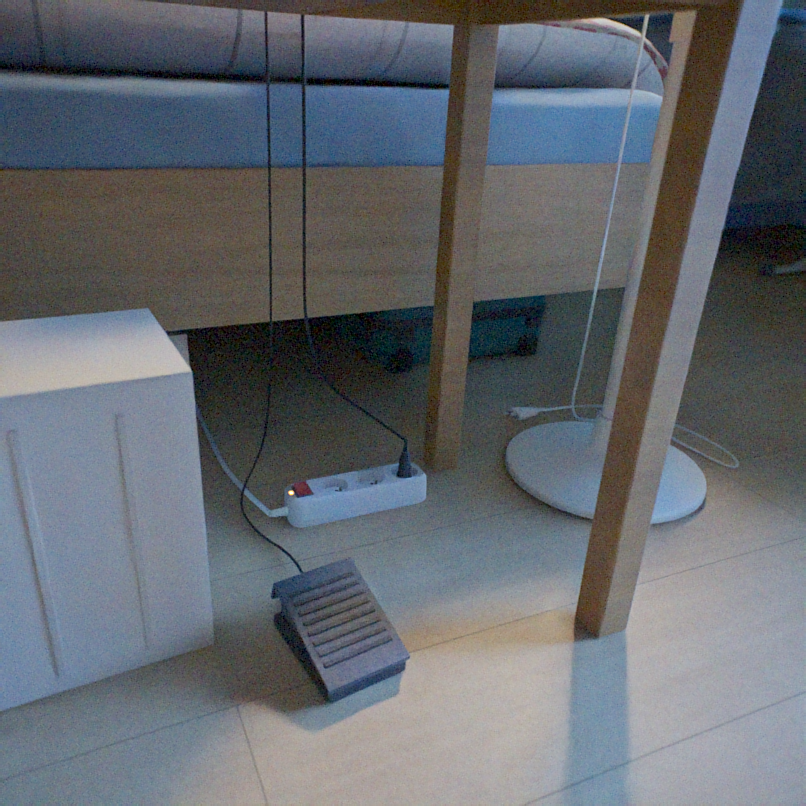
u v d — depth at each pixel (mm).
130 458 632
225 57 1006
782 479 1131
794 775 651
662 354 646
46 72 997
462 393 1061
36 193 823
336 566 786
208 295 952
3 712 678
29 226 834
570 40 1152
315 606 743
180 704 691
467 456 1157
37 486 606
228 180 902
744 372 1544
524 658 761
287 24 977
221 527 954
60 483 614
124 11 896
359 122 946
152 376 612
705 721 698
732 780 643
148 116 844
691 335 651
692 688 735
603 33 1172
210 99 871
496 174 1051
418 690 716
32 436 587
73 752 641
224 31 956
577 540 958
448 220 949
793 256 2611
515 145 1055
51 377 602
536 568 900
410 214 1022
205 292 948
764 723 700
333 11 787
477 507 1021
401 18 819
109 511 645
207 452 1136
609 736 677
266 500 1017
